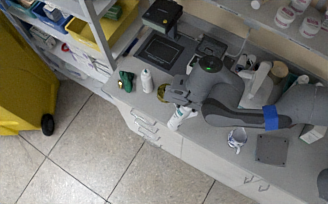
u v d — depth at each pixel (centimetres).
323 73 118.4
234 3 90.8
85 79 219.9
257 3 86.0
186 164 201.7
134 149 207.6
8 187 195.6
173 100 93.4
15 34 157.7
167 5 112.1
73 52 169.5
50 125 207.2
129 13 135.0
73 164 203.5
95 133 213.7
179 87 83.8
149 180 197.5
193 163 180.4
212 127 120.0
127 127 215.2
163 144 180.4
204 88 76.9
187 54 135.6
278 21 84.4
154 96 127.1
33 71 185.3
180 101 92.8
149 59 134.7
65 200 191.8
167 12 110.4
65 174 200.2
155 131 158.2
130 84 125.8
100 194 193.7
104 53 124.6
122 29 139.0
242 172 129.0
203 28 141.1
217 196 191.1
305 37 84.3
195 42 138.6
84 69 178.6
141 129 177.9
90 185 196.6
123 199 192.0
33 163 204.0
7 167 202.6
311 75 122.4
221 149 115.7
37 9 142.8
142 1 152.7
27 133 214.9
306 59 118.0
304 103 61.1
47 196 193.0
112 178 198.6
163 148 194.4
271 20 87.4
